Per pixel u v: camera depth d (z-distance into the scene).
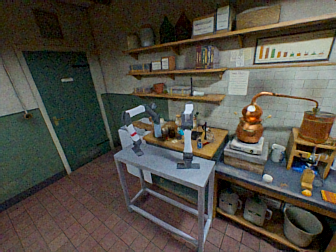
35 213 1.955
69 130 2.555
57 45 2.230
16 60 1.906
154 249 1.467
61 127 2.448
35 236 1.676
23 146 2.093
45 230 1.731
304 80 1.284
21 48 1.917
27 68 1.993
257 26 1.180
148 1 1.828
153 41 1.875
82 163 2.835
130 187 2.249
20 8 1.863
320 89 1.248
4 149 1.943
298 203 1.115
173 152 1.489
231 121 1.775
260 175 1.286
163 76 2.103
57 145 2.429
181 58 1.854
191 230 1.607
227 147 1.430
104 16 2.320
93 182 2.413
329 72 1.184
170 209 1.857
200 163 1.295
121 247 1.505
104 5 2.241
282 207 1.547
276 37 1.288
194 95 1.735
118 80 2.683
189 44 1.736
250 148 1.284
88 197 2.134
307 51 1.214
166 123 2.216
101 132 3.061
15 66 1.907
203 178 1.127
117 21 2.211
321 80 1.226
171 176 1.184
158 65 1.861
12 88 1.916
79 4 2.328
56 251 1.517
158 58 2.042
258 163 1.261
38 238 1.653
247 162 1.322
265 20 1.142
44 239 1.638
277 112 1.480
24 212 1.983
